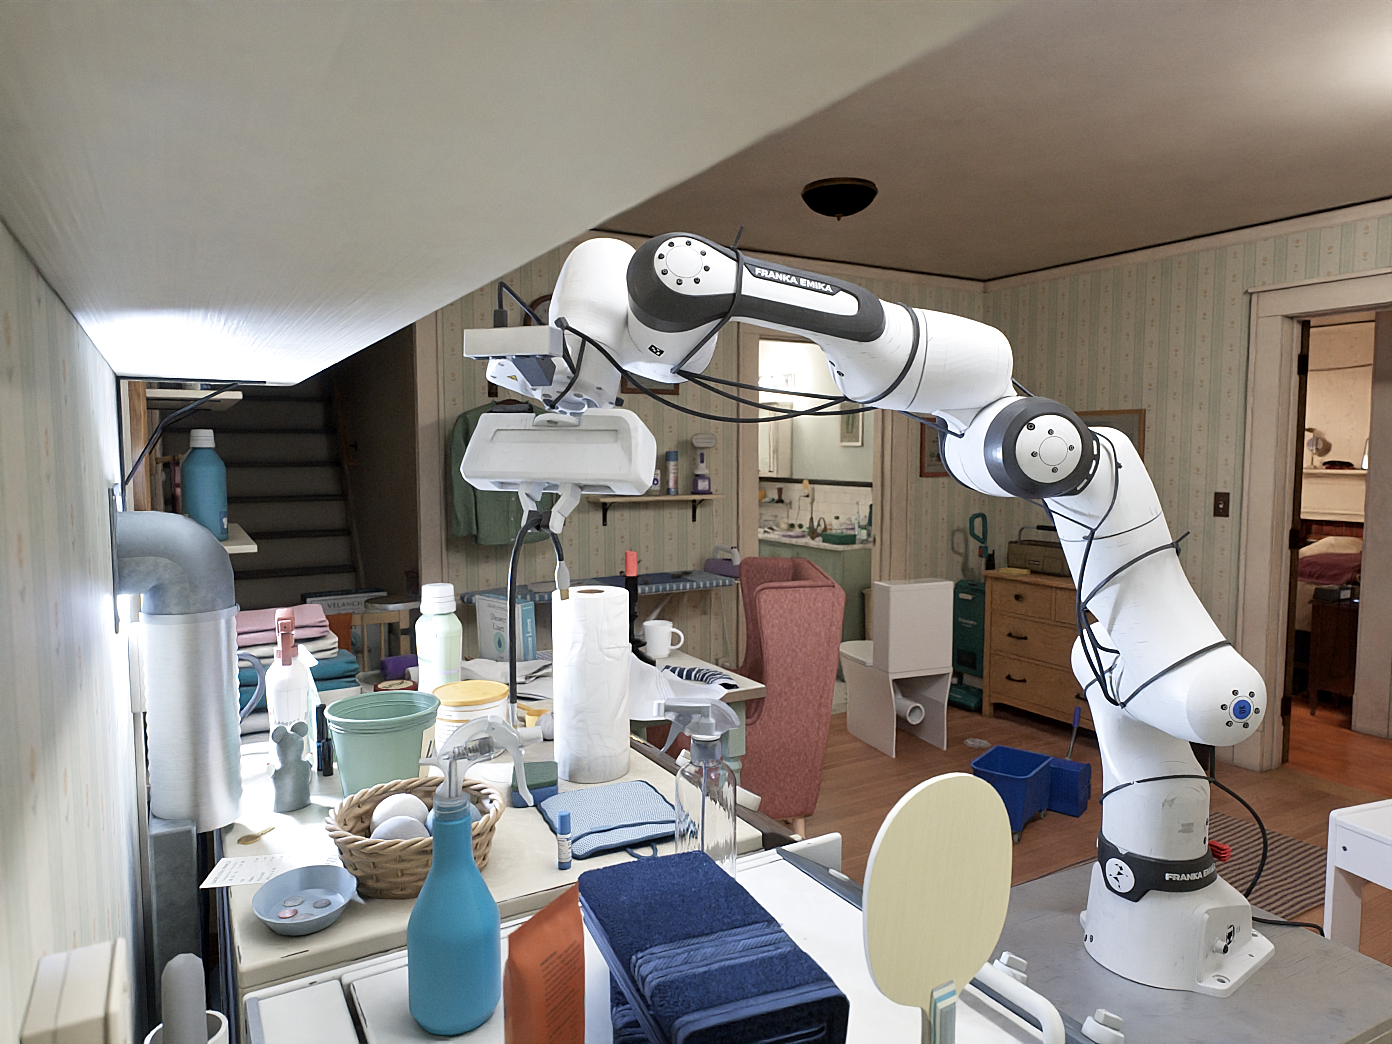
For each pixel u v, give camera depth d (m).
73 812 0.583
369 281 0.553
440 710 1.422
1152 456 4.452
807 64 0.241
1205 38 2.178
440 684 1.551
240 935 0.922
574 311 0.910
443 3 0.208
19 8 0.210
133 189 0.357
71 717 0.595
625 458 0.851
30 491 0.466
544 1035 0.568
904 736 4.564
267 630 1.709
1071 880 1.246
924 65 2.330
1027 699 4.646
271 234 0.432
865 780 3.959
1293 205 3.675
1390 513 4.471
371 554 4.772
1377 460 4.511
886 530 5.099
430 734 1.268
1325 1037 0.913
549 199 0.372
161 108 0.272
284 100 0.266
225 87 0.256
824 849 1.150
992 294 5.273
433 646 1.544
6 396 0.410
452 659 1.554
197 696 1.110
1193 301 4.244
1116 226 4.020
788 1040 0.628
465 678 2.061
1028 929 1.119
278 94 0.262
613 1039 0.682
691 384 4.366
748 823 1.204
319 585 5.026
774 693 2.891
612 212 0.392
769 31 0.222
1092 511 0.969
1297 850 3.250
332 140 0.301
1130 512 0.959
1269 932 1.111
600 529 4.172
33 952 0.415
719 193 3.496
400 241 0.447
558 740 1.359
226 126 0.287
